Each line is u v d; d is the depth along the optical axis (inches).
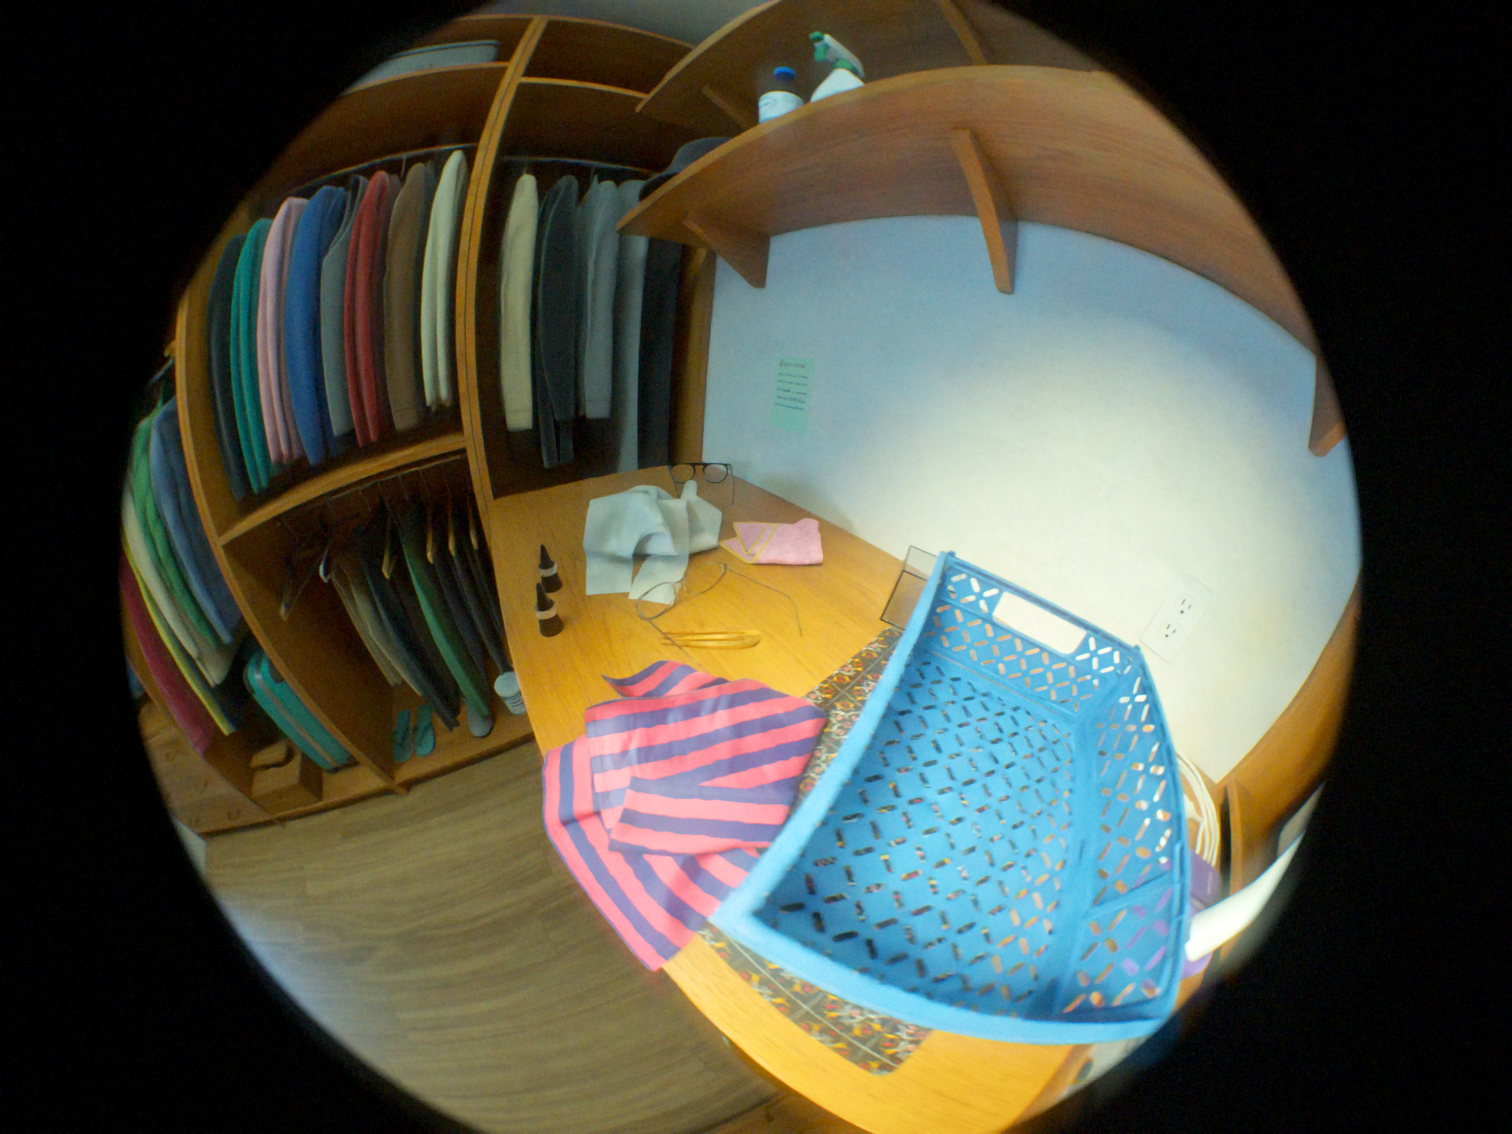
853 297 17.70
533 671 11.51
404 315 13.18
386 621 22.87
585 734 8.92
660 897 5.61
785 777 8.59
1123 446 9.02
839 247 16.56
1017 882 5.16
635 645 13.45
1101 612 11.74
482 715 34.71
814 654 13.95
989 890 5.23
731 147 8.38
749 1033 2.90
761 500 27.93
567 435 29.06
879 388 19.10
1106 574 11.25
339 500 25.11
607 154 18.45
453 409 32.45
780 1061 2.14
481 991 10.10
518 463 42.40
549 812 7.22
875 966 4.11
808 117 5.47
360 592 22.67
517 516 22.32
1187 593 7.18
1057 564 13.53
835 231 16.09
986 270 10.85
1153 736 4.59
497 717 38.90
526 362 22.32
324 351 9.52
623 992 15.85
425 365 16.71
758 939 2.57
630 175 24.14
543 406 26.26
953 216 10.29
